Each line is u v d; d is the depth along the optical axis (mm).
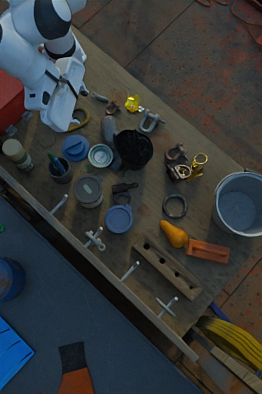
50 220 1024
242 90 2407
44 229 2181
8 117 1335
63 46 1295
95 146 1371
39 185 1357
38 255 1336
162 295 1267
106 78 1463
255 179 1205
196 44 2486
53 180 1362
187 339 1345
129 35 2499
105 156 1376
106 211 1336
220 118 2359
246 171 1202
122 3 2559
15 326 1278
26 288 1308
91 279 2115
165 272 1237
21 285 1263
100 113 1427
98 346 1264
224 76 2430
